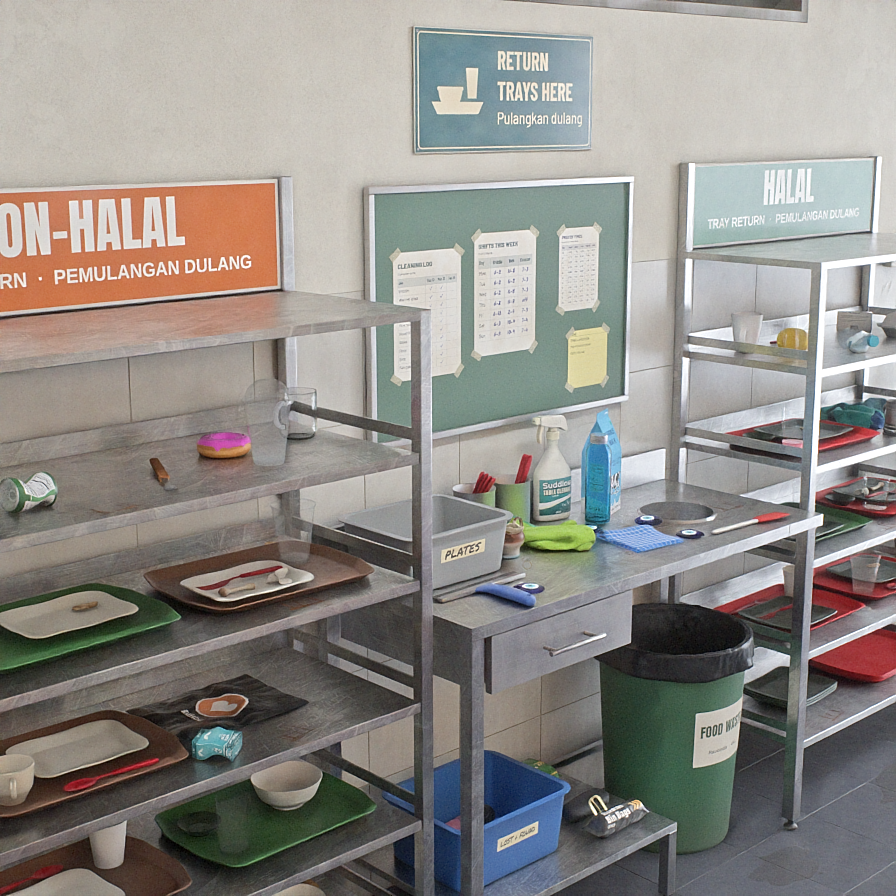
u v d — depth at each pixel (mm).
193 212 2913
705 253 3954
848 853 3805
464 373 3517
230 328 2548
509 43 3459
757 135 4196
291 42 3042
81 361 2305
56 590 2838
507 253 3552
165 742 2746
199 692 2997
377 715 2892
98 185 2763
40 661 2430
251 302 2905
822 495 4530
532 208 3589
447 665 3064
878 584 4512
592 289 3787
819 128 4404
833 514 4319
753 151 4195
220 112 2950
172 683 3056
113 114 2787
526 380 3670
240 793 3118
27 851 2382
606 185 3762
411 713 2943
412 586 2889
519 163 3555
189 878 2740
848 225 4549
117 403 2892
